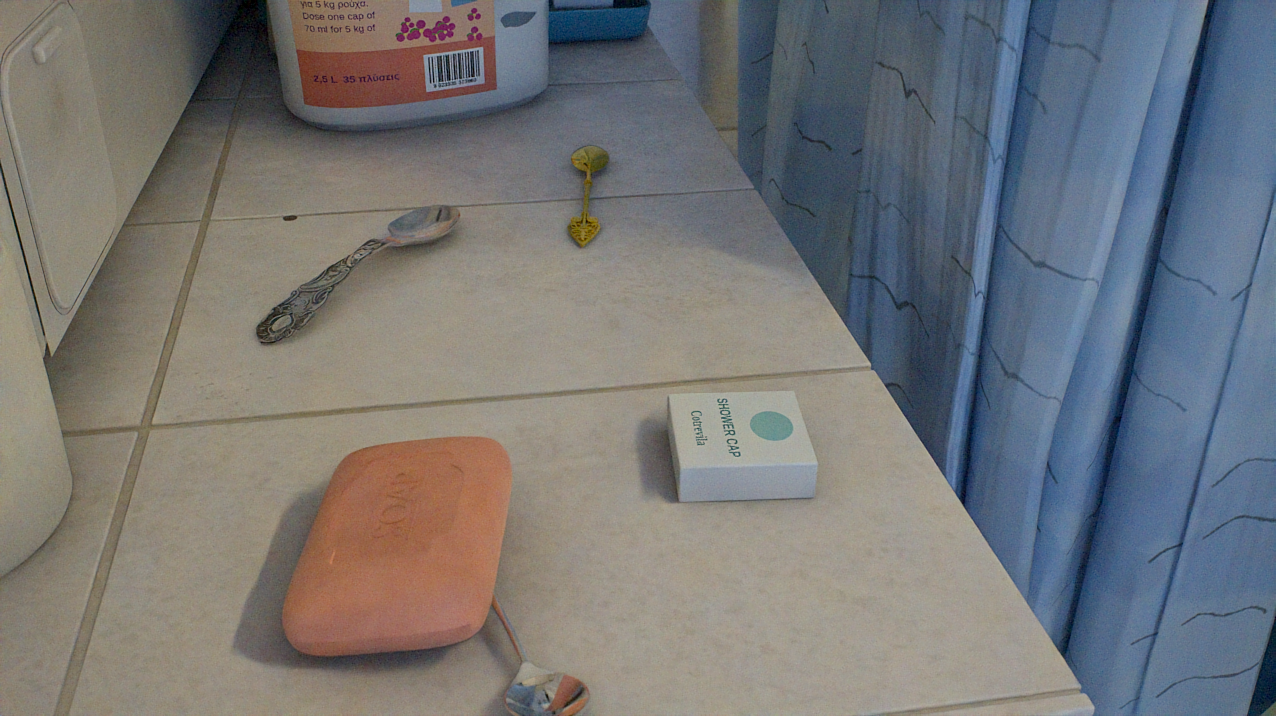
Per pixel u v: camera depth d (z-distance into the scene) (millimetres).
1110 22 490
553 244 644
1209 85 515
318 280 582
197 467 471
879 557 432
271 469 471
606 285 605
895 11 617
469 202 689
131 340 553
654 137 780
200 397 513
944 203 595
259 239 644
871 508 455
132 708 367
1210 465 604
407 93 771
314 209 678
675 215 677
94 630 395
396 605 369
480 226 662
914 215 629
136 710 367
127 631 395
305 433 492
